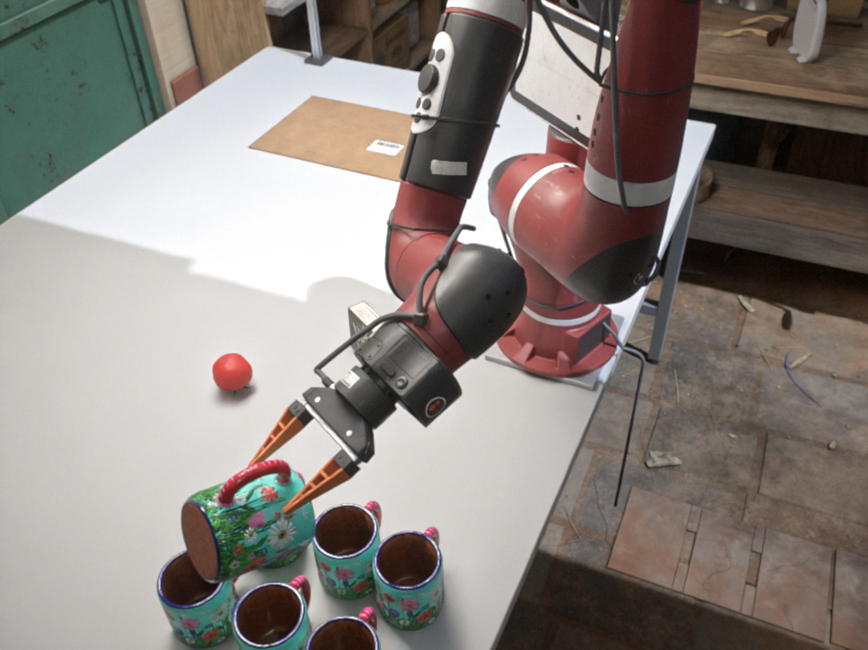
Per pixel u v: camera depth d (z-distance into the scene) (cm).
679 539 202.4
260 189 183.0
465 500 117.9
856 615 186.2
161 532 115.0
